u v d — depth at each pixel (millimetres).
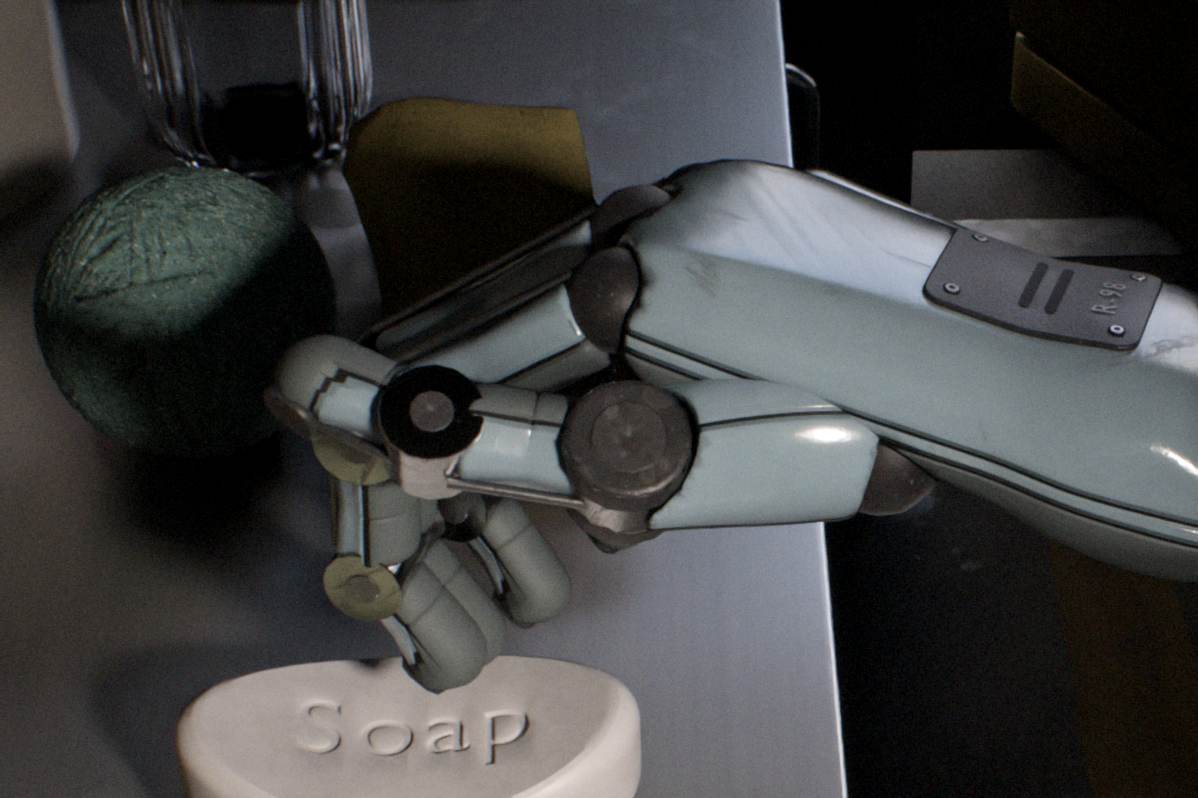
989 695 1946
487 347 499
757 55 835
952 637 1991
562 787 557
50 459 673
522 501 668
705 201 506
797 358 484
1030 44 2480
